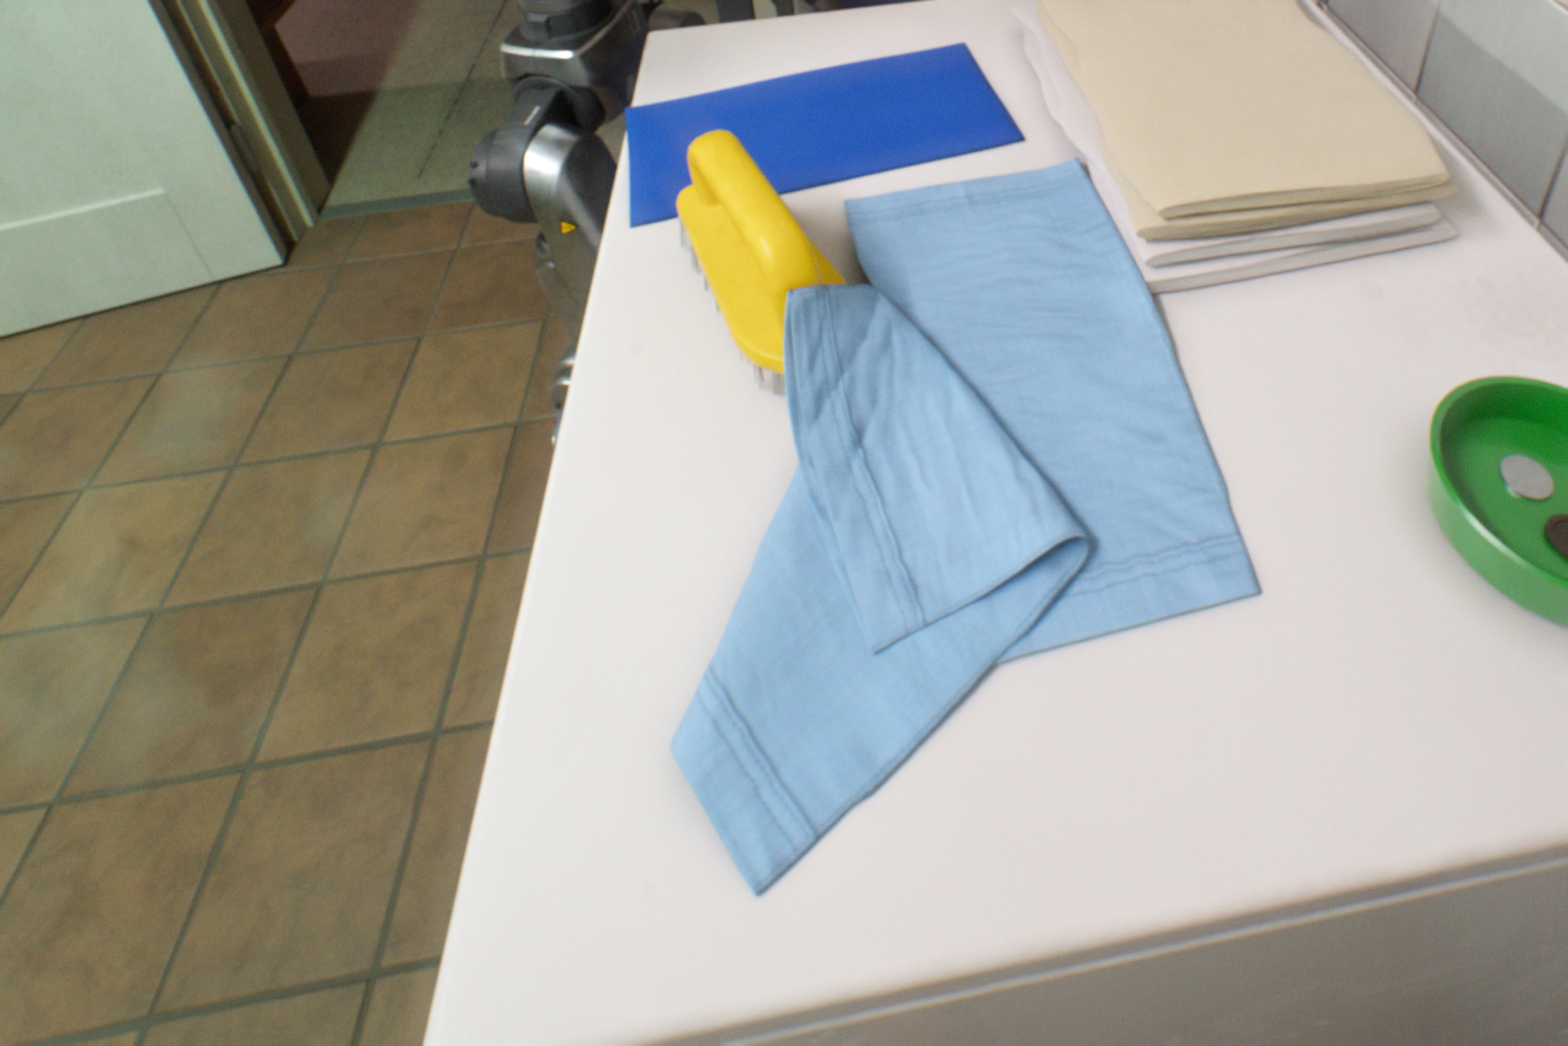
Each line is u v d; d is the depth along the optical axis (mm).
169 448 1461
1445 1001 390
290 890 998
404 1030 905
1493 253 543
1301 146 546
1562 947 377
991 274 543
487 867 326
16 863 1028
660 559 414
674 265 564
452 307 1680
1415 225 542
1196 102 588
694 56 759
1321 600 387
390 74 2338
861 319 476
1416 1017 395
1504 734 345
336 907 985
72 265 1644
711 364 501
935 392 460
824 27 788
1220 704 358
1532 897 343
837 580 395
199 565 1302
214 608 1250
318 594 1262
